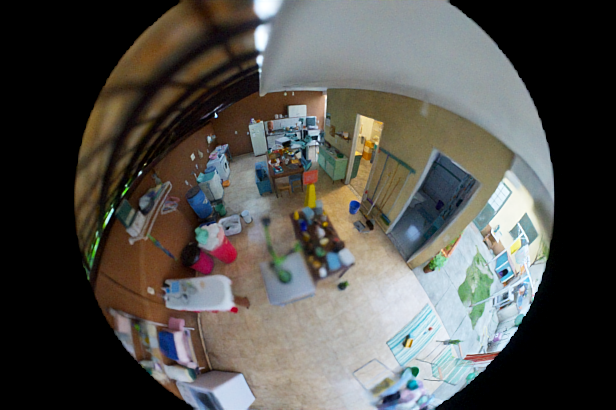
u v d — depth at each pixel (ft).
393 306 5.316
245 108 13.975
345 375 2.566
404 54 0.744
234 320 4.578
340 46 0.539
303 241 5.961
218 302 3.251
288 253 3.891
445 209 8.496
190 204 7.191
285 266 5.069
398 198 7.346
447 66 0.468
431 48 0.349
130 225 1.740
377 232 9.215
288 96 15.021
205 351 2.411
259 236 8.838
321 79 4.548
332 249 5.685
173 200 5.581
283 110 16.248
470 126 2.205
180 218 6.129
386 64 1.337
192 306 2.759
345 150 11.637
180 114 2.603
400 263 7.295
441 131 3.609
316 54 0.753
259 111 15.072
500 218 4.875
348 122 9.868
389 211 8.100
